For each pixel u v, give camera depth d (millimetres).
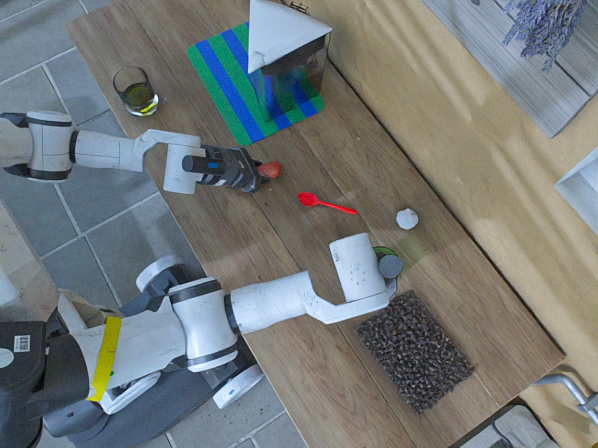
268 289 764
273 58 1065
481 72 866
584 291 930
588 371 1062
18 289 633
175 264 1882
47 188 2185
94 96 2353
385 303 754
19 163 904
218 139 1293
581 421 1204
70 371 607
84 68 2412
